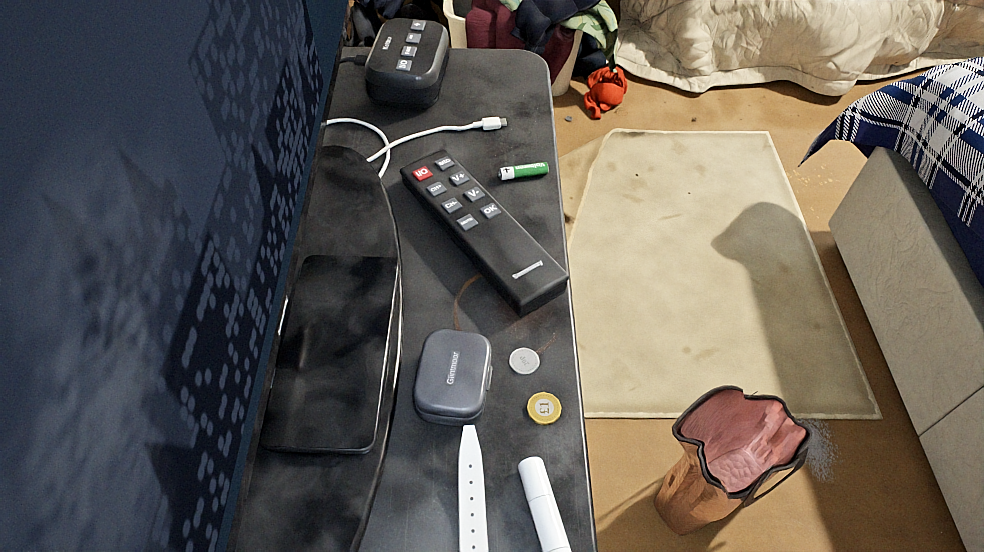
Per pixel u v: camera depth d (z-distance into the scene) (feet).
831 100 7.047
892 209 4.858
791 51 6.783
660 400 4.844
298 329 1.526
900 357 4.753
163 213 0.866
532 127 2.078
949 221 4.327
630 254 5.679
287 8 1.423
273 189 1.331
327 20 1.799
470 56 2.300
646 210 5.996
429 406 1.401
